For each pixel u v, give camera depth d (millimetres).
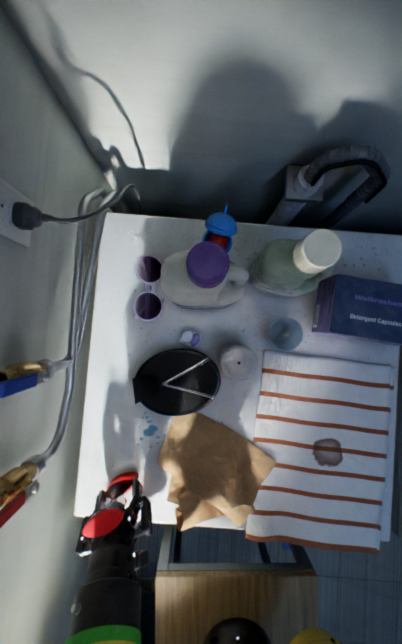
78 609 400
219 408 625
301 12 330
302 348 630
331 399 623
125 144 599
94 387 627
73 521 705
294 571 645
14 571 469
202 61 400
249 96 453
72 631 387
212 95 457
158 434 622
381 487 614
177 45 380
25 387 347
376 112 464
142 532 503
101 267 638
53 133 482
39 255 469
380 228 931
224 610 630
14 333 421
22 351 444
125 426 623
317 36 355
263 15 336
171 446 607
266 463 609
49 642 623
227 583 632
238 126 521
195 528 1566
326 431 620
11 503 340
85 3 338
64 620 697
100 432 623
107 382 627
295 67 398
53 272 518
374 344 630
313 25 343
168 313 633
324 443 619
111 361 629
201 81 432
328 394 623
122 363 629
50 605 613
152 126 539
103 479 618
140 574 1556
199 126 529
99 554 464
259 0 321
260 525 602
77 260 536
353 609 1548
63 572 668
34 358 478
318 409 622
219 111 489
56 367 474
